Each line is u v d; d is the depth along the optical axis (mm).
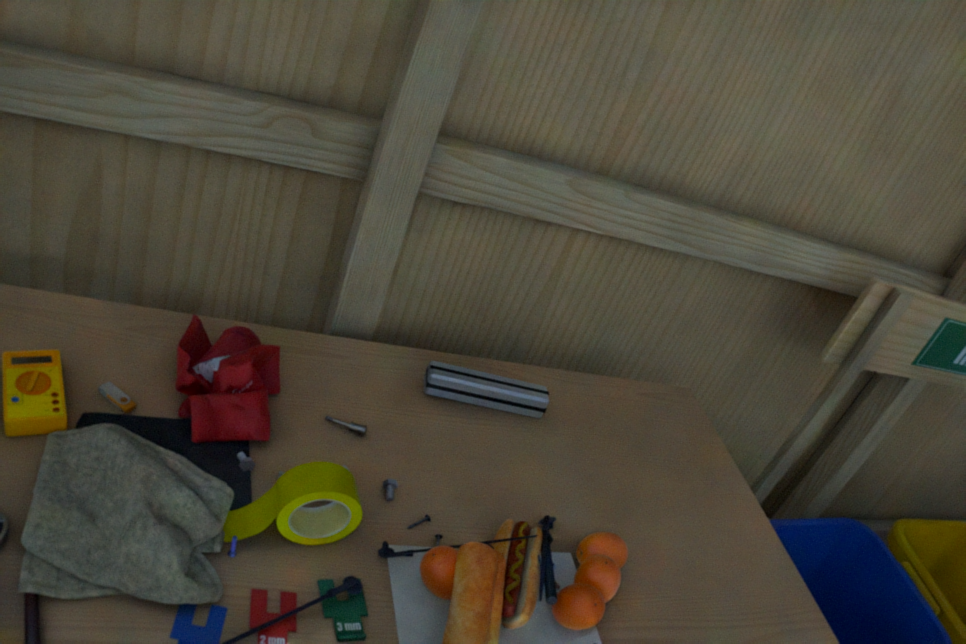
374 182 1045
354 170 1101
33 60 890
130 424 849
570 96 1152
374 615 766
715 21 1120
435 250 1272
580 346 1478
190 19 953
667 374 1582
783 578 1034
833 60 1203
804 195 1368
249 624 701
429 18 920
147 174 1073
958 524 1820
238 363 913
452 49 952
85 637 624
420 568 797
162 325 1019
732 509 1130
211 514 749
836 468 1772
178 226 1138
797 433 1507
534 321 1414
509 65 1100
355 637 727
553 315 1415
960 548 1849
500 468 1030
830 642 953
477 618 722
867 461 1988
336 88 1064
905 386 1620
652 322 1481
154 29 949
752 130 1258
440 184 1147
